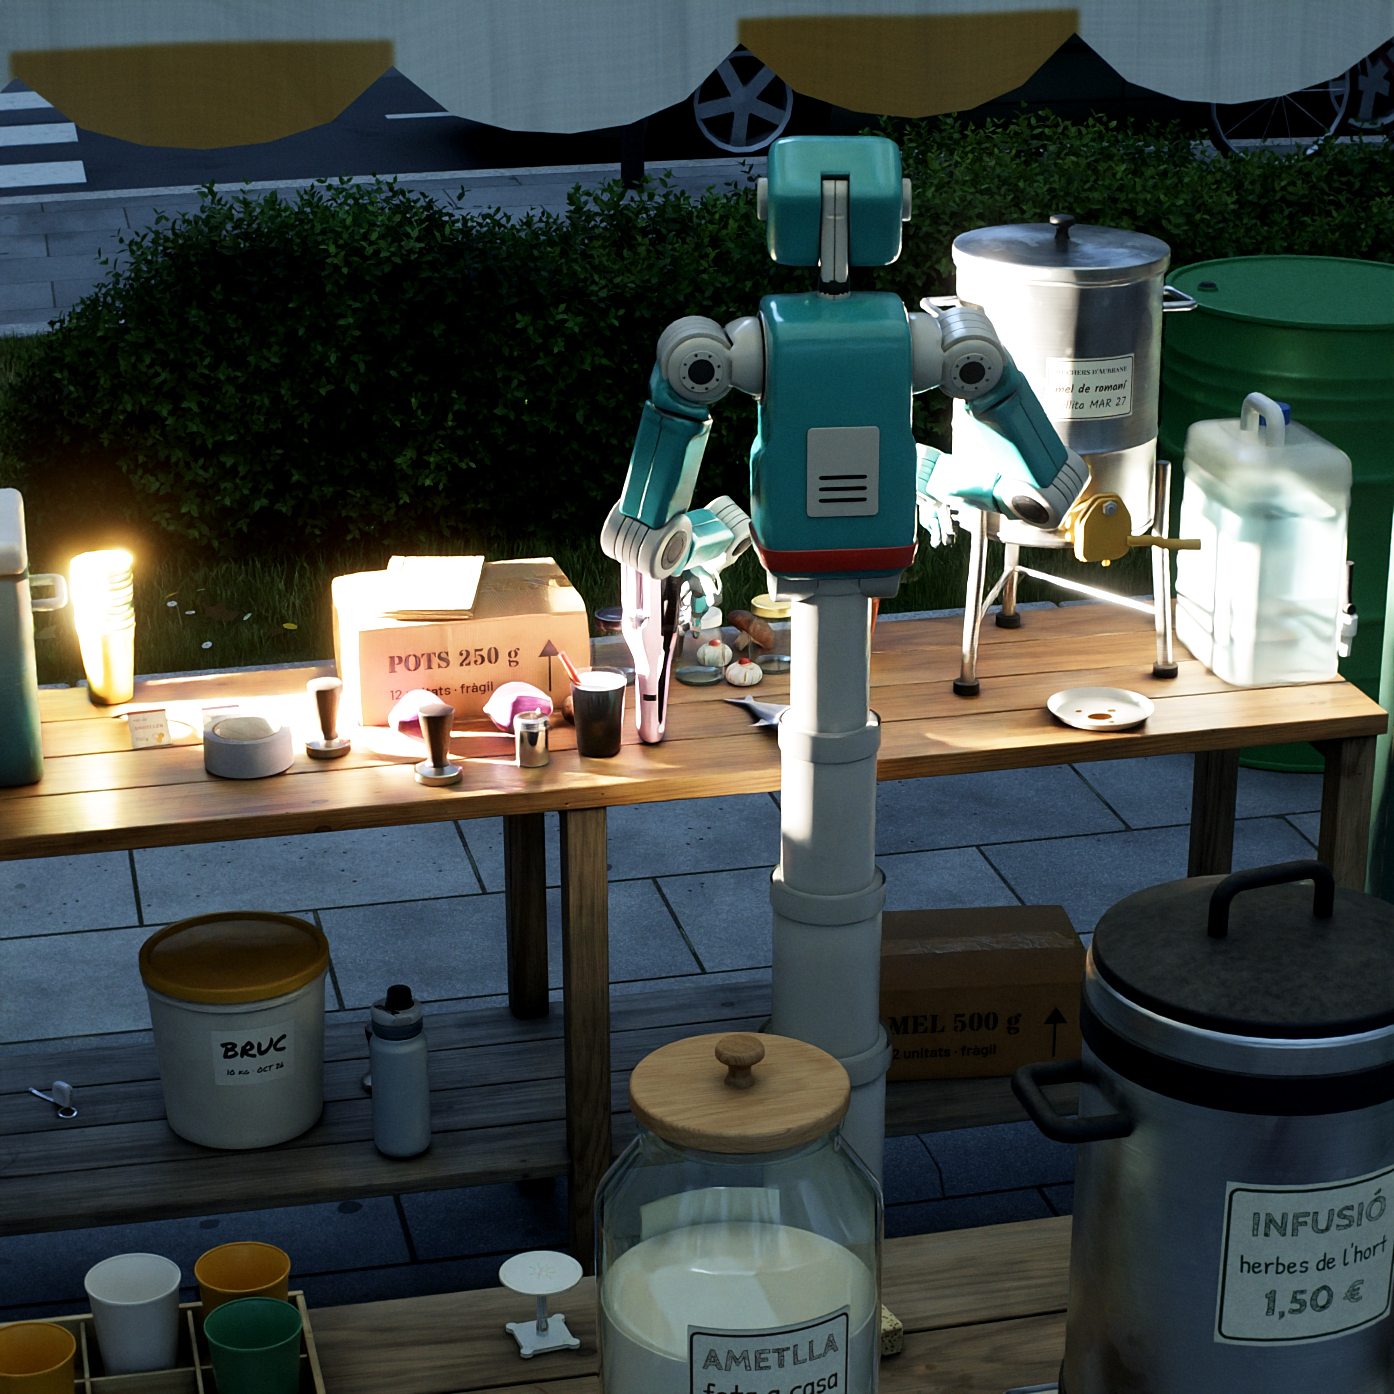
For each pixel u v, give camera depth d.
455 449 6.625
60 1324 2.369
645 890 5.275
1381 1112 1.878
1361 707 3.857
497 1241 4.161
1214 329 5.582
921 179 6.923
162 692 3.912
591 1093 3.768
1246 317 5.515
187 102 1.256
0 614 3.523
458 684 3.804
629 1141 3.857
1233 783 4.329
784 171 3.262
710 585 3.610
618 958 5.016
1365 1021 1.849
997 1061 4.014
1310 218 7.259
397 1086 3.762
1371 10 1.365
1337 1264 1.906
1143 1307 1.947
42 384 6.726
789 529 3.316
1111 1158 1.941
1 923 5.137
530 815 4.087
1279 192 7.170
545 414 6.614
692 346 3.279
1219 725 3.797
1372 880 4.585
